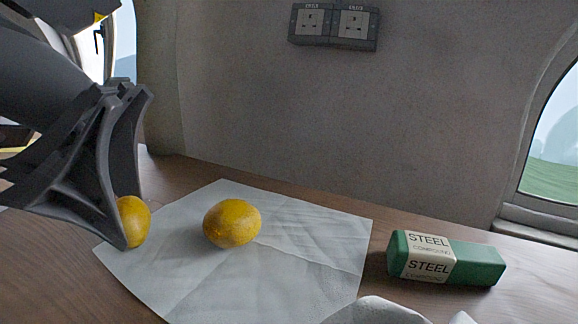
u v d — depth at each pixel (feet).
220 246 0.630
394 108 1.530
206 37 1.829
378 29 1.352
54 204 0.368
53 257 0.456
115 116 0.385
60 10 0.365
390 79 1.478
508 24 1.042
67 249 0.487
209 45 1.845
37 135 1.575
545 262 0.705
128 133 0.602
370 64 1.491
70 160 0.330
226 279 0.569
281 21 1.586
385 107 1.549
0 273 0.416
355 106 1.618
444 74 1.334
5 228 0.537
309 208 1.002
